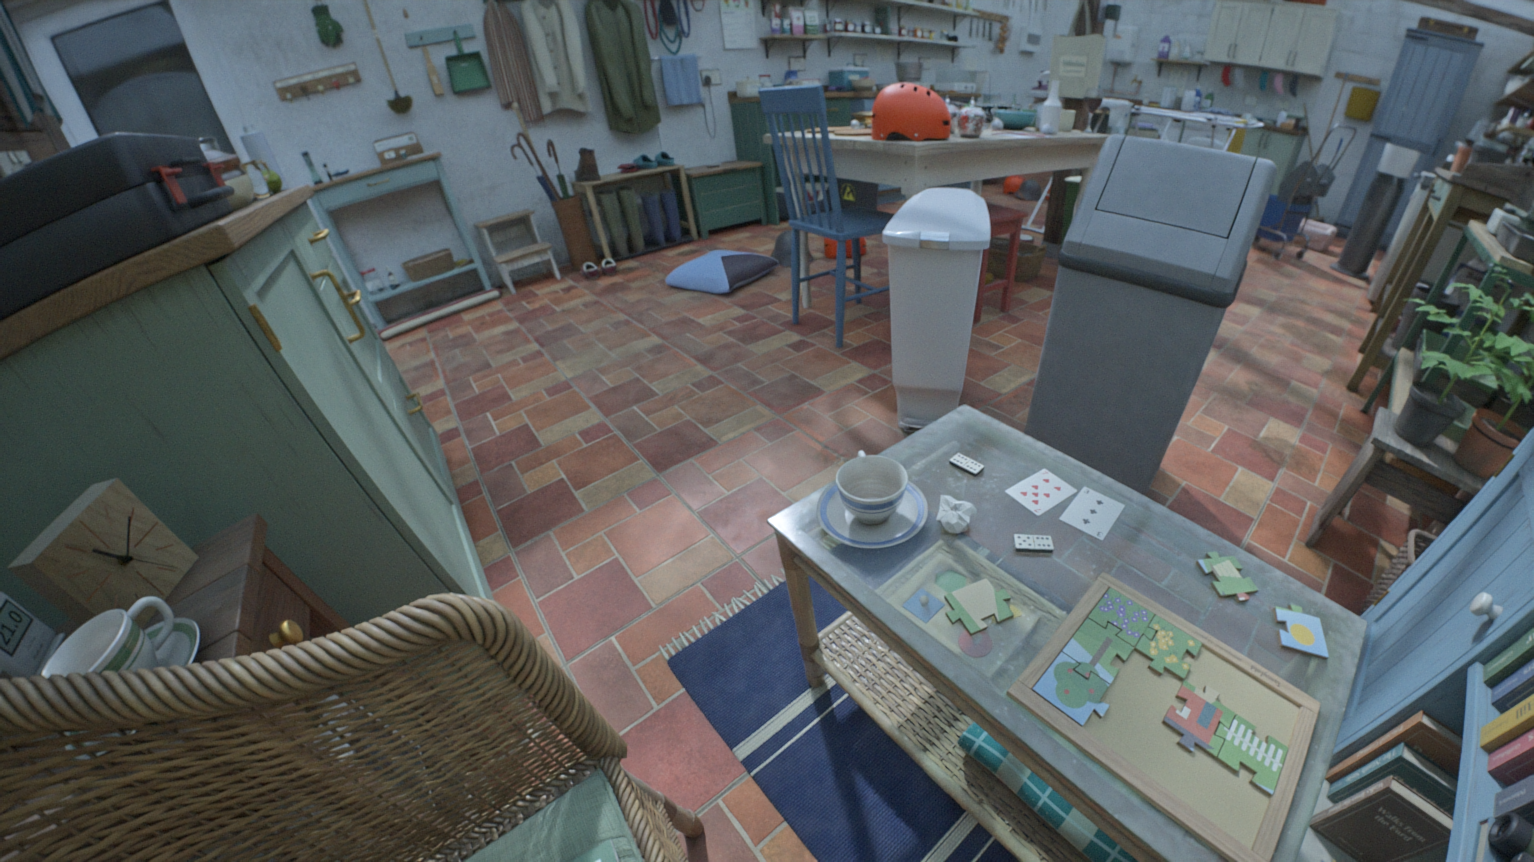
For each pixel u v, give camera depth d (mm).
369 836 362
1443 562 709
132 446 388
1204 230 830
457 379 1985
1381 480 1057
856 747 869
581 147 2885
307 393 517
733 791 818
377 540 659
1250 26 3978
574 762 494
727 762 855
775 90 1528
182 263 357
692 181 3184
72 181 253
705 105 3257
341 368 743
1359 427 1641
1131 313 958
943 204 1264
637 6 2528
